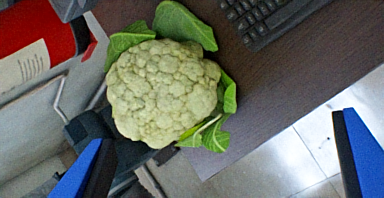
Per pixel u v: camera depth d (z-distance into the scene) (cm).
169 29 113.7
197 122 112.3
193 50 109.5
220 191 317.4
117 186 321.7
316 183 253.1
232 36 104.5
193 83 107.2
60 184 12.6
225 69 110.3
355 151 11.7
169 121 107.8
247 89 108.0
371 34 81.1
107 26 137.0
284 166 265.0
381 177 10.7
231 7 98.1
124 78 109.4
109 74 114.7
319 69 91.9
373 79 204.0
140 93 108.3
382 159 11.2
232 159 122.0
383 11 77.9
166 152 336.2
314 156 246.3
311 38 90.2
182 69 107.1
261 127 109.8
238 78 108.5
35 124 337.3
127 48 111.9
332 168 240.9
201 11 108.0
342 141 12.3
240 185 299.8
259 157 276.6
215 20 106.1
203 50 112.9
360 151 11.6
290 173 263.9
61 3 130.8
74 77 299.1
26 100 285.9
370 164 11.2
